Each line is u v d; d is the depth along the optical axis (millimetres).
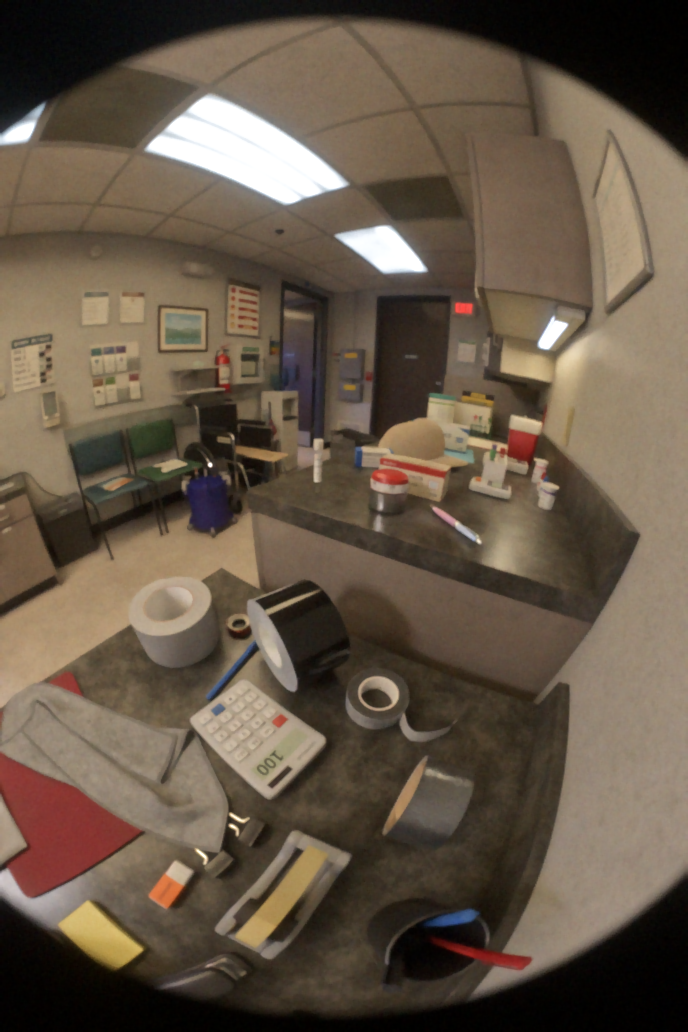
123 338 1715
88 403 1674
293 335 4144
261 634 372
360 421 4348
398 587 431
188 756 246
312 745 268
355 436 2685
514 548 380
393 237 1805
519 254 432
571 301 419
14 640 930
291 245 2050
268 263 2476
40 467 1470
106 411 1830
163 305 1861
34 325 1053
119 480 1841
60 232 801
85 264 1136
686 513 135
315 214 1480
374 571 445
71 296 1188
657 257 102
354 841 176
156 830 150
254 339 2875
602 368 381
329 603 343
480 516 475
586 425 485
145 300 1710
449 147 576
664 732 76
